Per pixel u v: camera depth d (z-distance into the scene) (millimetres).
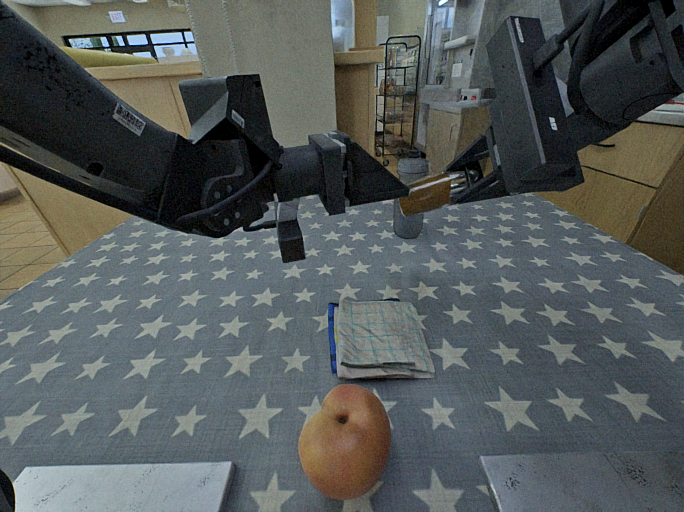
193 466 267
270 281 540
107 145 155
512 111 208
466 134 1875
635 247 1068
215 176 225
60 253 2199
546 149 188
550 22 1633
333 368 358
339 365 351
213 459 283
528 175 203
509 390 328
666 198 960
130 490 254
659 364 346
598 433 285
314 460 222
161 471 265
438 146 2220
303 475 268
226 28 842
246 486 263
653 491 233
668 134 899
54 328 461
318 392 339
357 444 223
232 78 226
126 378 371
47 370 389
